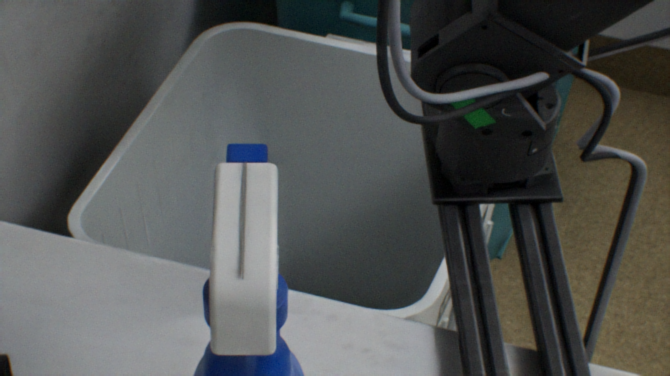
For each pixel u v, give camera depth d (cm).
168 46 174.6
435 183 90.9
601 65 219.9
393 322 86.8
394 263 177.7
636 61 217.3
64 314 86.6
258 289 61.0
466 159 88.7
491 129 84.3
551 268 87.4
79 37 150.3
